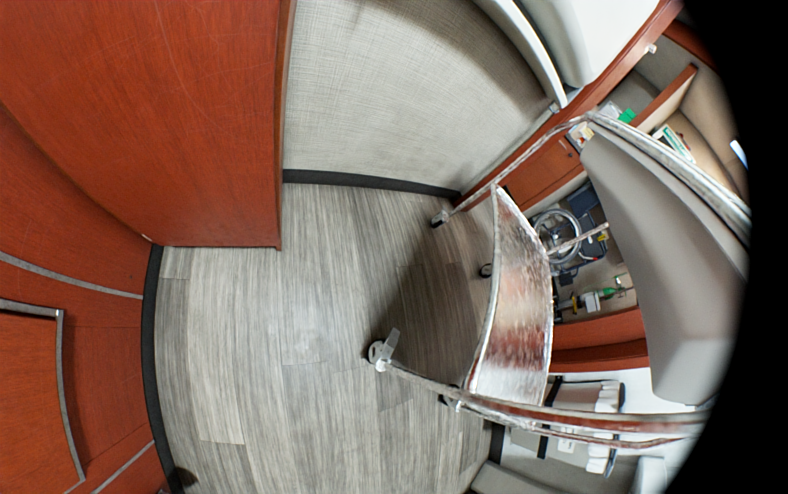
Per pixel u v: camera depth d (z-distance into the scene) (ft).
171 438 0.692
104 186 0.508
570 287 2.125
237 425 0.999
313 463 0.900
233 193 0.807
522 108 1.003
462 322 1.907
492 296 0.726
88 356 0.385
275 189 0.927
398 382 1.463
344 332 1.647
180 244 1.307
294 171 2.119
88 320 0.485
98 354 0.472
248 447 0.892
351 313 1.748
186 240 1.245
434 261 2.249
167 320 1.300
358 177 2.330
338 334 1.628
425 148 1.845
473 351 1.725
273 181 0.779
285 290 1.727
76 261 0.475
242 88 0.372
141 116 0.331
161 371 1.042
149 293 1.253
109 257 0.785
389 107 1.368
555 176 2.089
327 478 0.799
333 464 0.912
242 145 0.562
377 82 1.140
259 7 0.184
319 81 1.132
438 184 2.551
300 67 1.006
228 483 0.569
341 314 1.725
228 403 1.097
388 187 2.583
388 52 0.885
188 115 0.398
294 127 1.541
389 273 2.033
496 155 1.813
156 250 1.447
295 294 1.730
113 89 0.206
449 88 1.088
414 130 1.607
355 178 2.346
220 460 0.725
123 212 0.740
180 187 0.690
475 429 1.105
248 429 1.003
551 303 0.845
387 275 2.016
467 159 1.969
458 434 1.094
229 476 0.631
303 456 0.936
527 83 0.714
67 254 0.408
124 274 0.936
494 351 0.586
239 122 0.474
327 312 1.710
